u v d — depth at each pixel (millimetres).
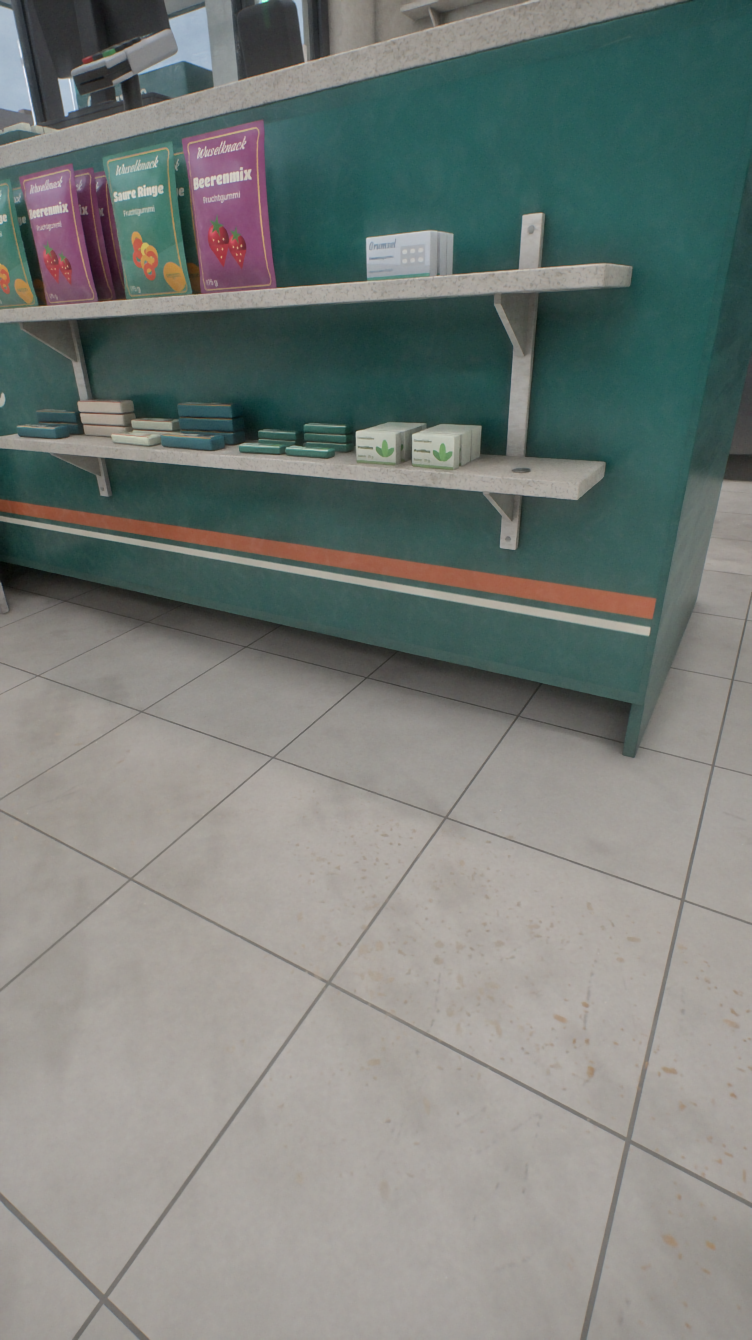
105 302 1002
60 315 1060
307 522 1149
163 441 1086
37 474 1487
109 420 1198
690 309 745
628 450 838
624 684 970
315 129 874
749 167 678
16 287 1118
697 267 727
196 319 1095
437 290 745
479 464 863
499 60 742
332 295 811
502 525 953
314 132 877
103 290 1076
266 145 917
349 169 873
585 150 735
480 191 805
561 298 807
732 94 656
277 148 910
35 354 1330
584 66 706
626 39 681
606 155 728
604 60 696
